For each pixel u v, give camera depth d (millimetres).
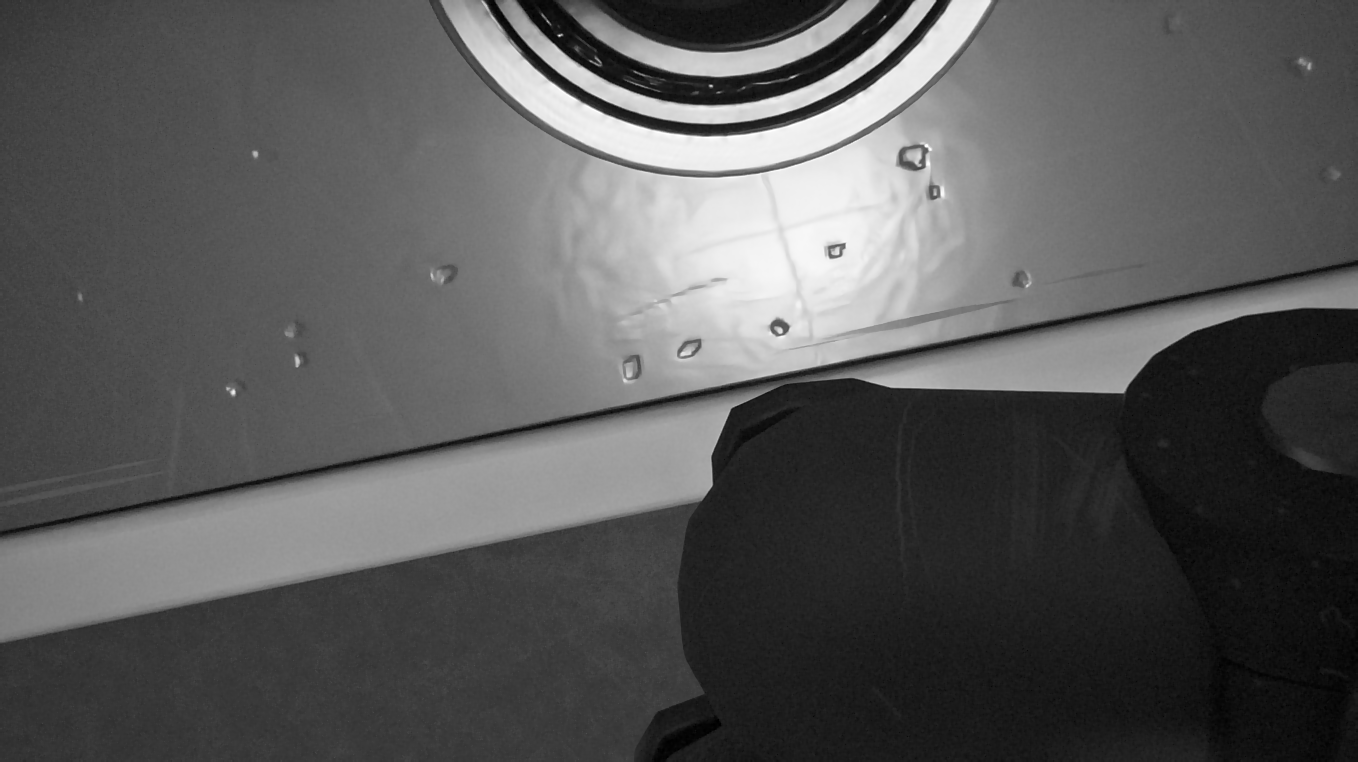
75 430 229
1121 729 100
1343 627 95
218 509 234
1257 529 96
